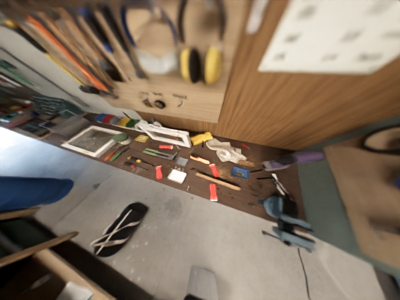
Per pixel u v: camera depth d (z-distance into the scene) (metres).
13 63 0.659
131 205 1.105
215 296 0.681
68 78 0.636
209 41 0.271
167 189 1.332
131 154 0.706
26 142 2.091
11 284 0.766
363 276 0.816
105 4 0.262
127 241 1.039
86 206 1.267
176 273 0.887
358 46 0.214
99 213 1.211
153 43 0.314
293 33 0.223
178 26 0.217
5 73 0.829
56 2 0.289
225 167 0.602
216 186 0.538
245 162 0.588
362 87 0.274
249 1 0.204
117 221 0.974
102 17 0.268
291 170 0.566
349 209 0.321
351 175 0.347
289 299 0.773
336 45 0.221
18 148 1.995
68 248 1.034
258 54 0.274
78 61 0.470
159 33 0.286
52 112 1.025
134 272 0.906
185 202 1.225
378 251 0.249
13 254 0.746
